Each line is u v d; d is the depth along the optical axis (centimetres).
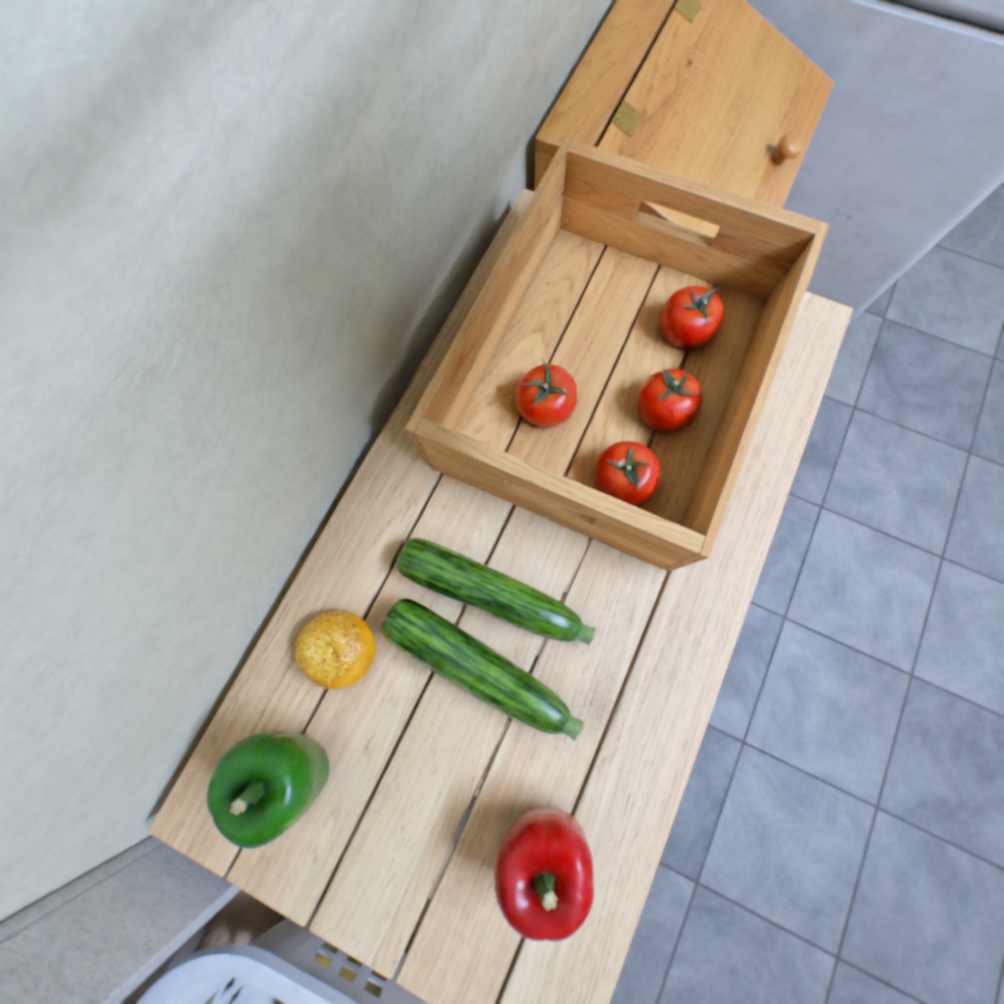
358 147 34.6
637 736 45.0
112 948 35.7
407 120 38.2
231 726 45.7
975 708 116.6
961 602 122.8
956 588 123.7
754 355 49.0
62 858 37.4
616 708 45.8
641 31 62.7
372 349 47.8
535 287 56.4
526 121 58.1
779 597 123.9
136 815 44.2
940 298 145.2
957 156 78.0
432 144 42.6
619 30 62.9
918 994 102.7
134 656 35.4
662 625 47.4
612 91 60.2
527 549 49.5
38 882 36.1
